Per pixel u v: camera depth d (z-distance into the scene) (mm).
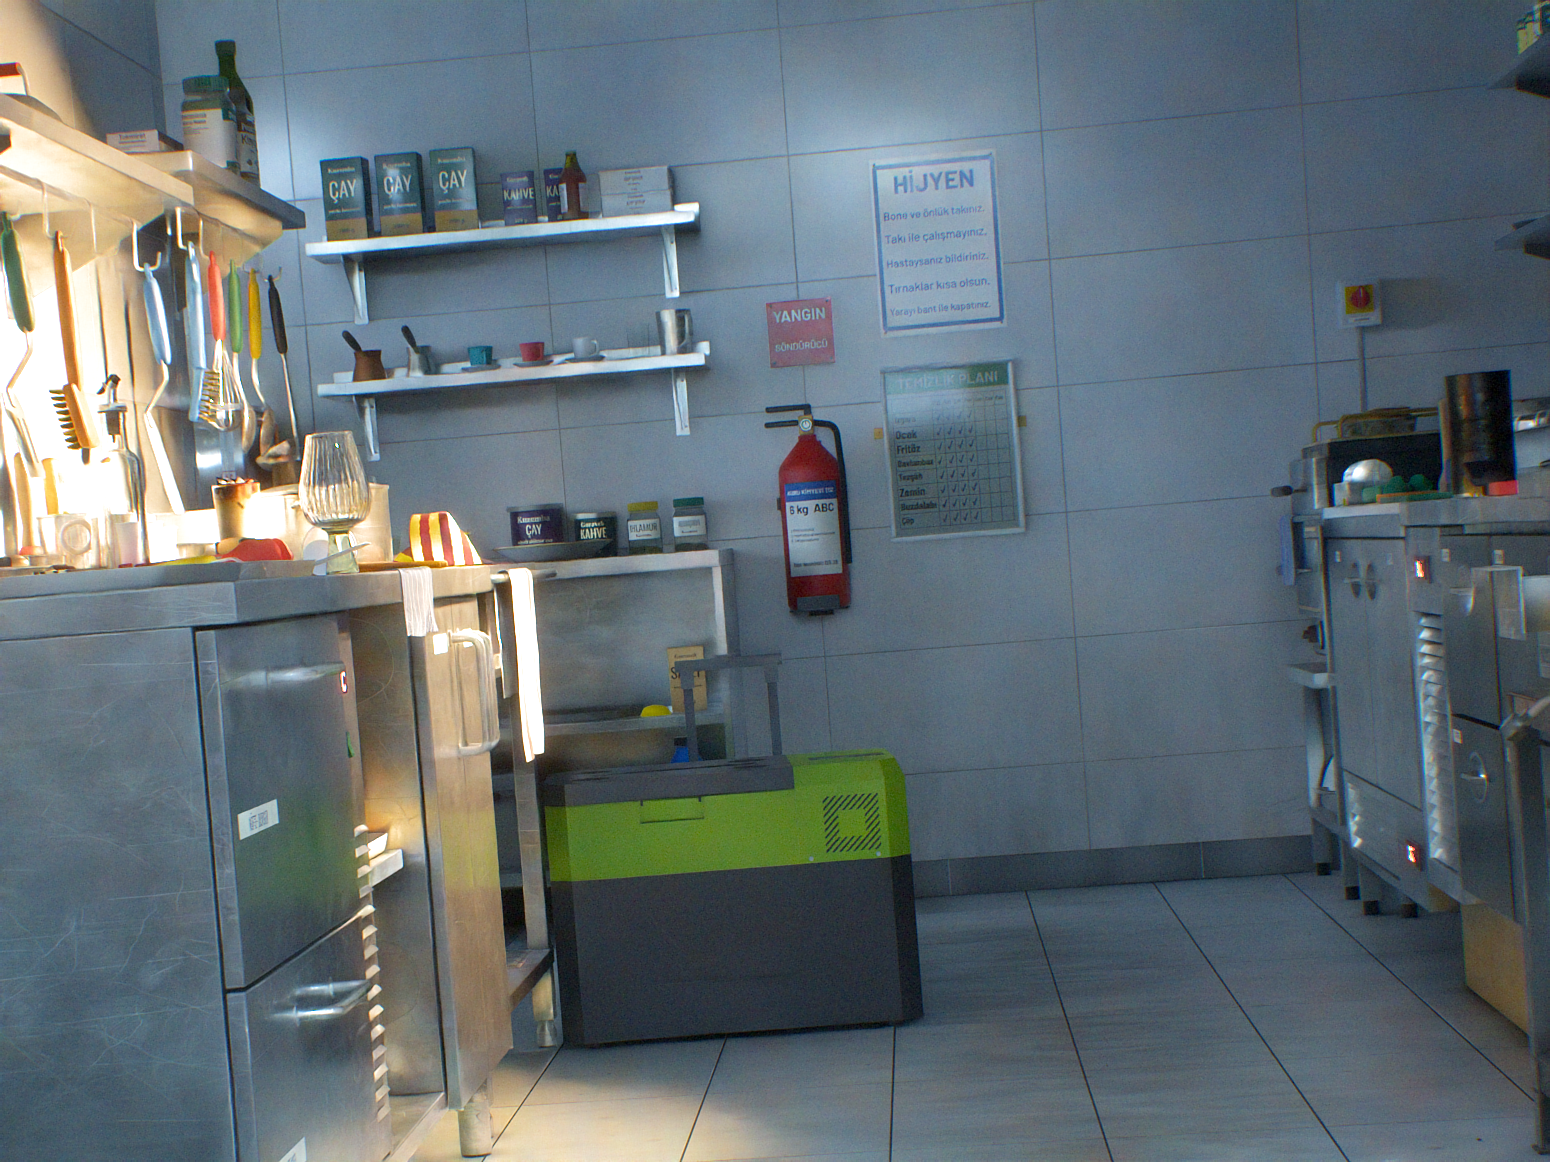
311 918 3521
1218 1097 5043
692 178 8076
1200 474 8008
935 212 8022
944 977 6633
